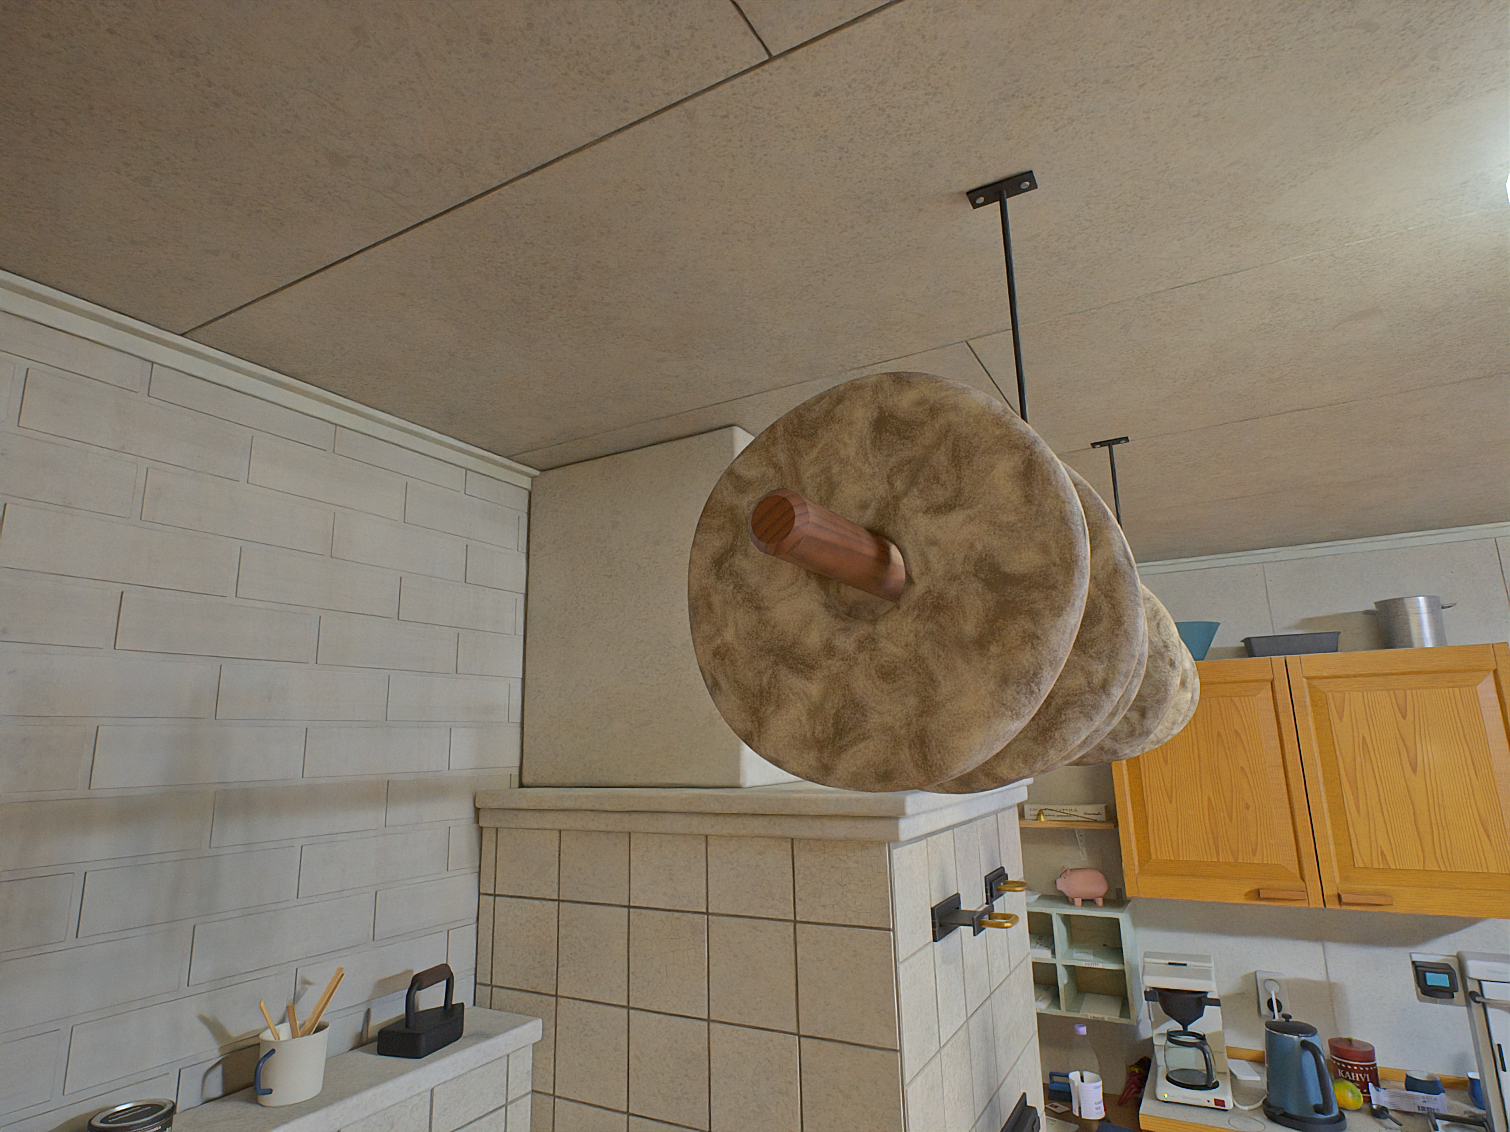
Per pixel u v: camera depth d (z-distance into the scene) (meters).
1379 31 0.713
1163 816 2.495
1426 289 1.137
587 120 0.792
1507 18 0.704
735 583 0.486
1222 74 0.756
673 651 1.527
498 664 1.653
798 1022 1.201
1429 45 0.729
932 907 1.292
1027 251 1.024
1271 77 0.761
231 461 1.245
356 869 1.338
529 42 0.703
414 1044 1.239
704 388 1.396
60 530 1.047
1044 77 0.754
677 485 1.588
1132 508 2.208
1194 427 1.631
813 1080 1.174
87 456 1.084
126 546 1.109
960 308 1.156
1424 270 1.090
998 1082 1.478
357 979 1.315
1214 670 2.494
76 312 1.078
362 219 0.931
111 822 1.056
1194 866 2.438
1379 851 2.233
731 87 0.757
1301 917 2.546
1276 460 1.844
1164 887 2.461
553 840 1.473
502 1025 1.379
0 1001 0.942
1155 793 2.515
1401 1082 2.357
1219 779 2.441
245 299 1.088
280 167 0.845
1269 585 2.737
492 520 1.688
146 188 0.871
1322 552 2.673
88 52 0.702
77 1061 0.997
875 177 0.883
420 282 1.059
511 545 1.725
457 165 0.848
